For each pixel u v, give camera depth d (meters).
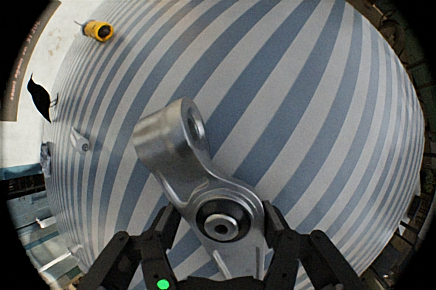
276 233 0.068
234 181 0.087
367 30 0.071
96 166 0.140
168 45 0.119
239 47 0.109
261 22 0.104
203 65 0.114
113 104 0.131
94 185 0.144
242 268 0.092
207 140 0.109
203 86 0.115
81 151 0.124
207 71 0.114
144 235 0.057
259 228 0.083
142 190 0.128
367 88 0.088
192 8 0.113
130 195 0.131
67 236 0.242
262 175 0.111
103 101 0.135
